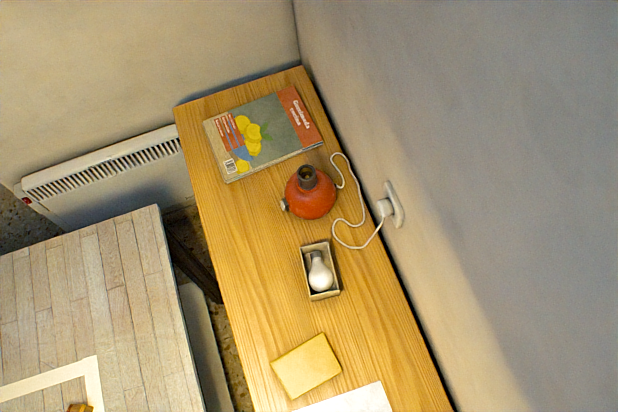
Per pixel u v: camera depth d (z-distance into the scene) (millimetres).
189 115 1446
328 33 1077
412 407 1063
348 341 1137
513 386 680
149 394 1124
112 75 1405
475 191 595
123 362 1161
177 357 1154
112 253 1282
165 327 1187
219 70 1530
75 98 1433
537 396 605
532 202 467
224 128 1395
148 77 1459
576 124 361
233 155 1356
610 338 406
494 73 454
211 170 1361
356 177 1356
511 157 478
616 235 356
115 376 1149
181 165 1779
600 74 317
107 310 1219
